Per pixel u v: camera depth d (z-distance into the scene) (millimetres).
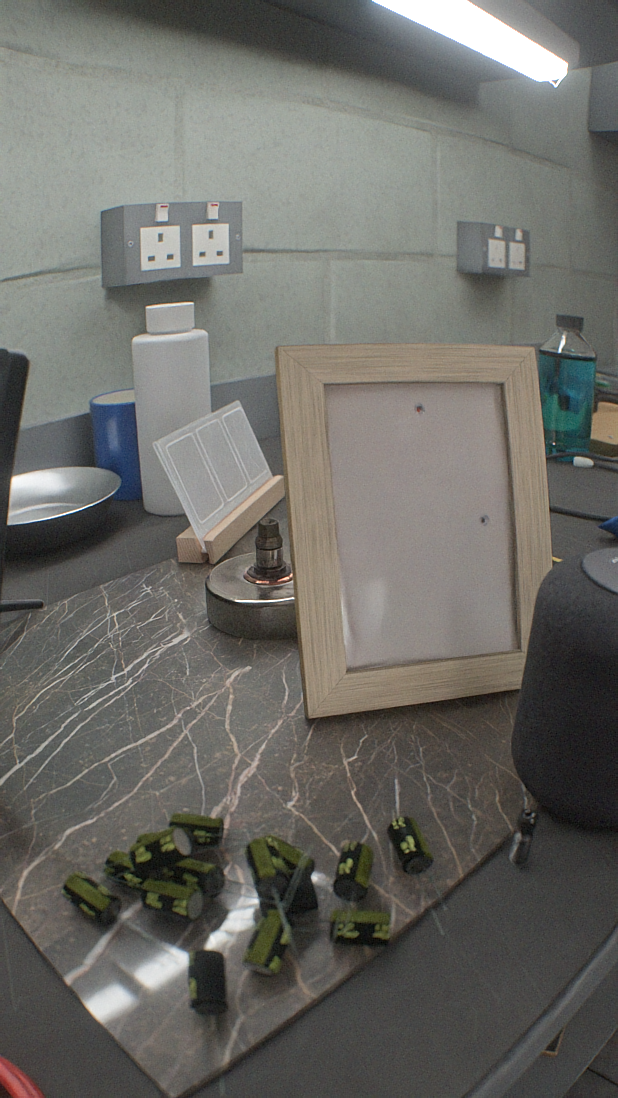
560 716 279
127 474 673
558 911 269
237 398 822
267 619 440
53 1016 225
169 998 233
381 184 856
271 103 685
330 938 250
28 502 653
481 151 959
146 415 603
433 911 264
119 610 483
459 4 554
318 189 792
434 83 834
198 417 611
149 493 641
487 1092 207
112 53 540
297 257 820
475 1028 224
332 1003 236
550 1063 902
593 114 1113
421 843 283
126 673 415
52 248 603
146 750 355
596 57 744
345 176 810
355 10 638
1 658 430
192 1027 222
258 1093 204
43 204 572
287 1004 232
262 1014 228
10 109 503
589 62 763
